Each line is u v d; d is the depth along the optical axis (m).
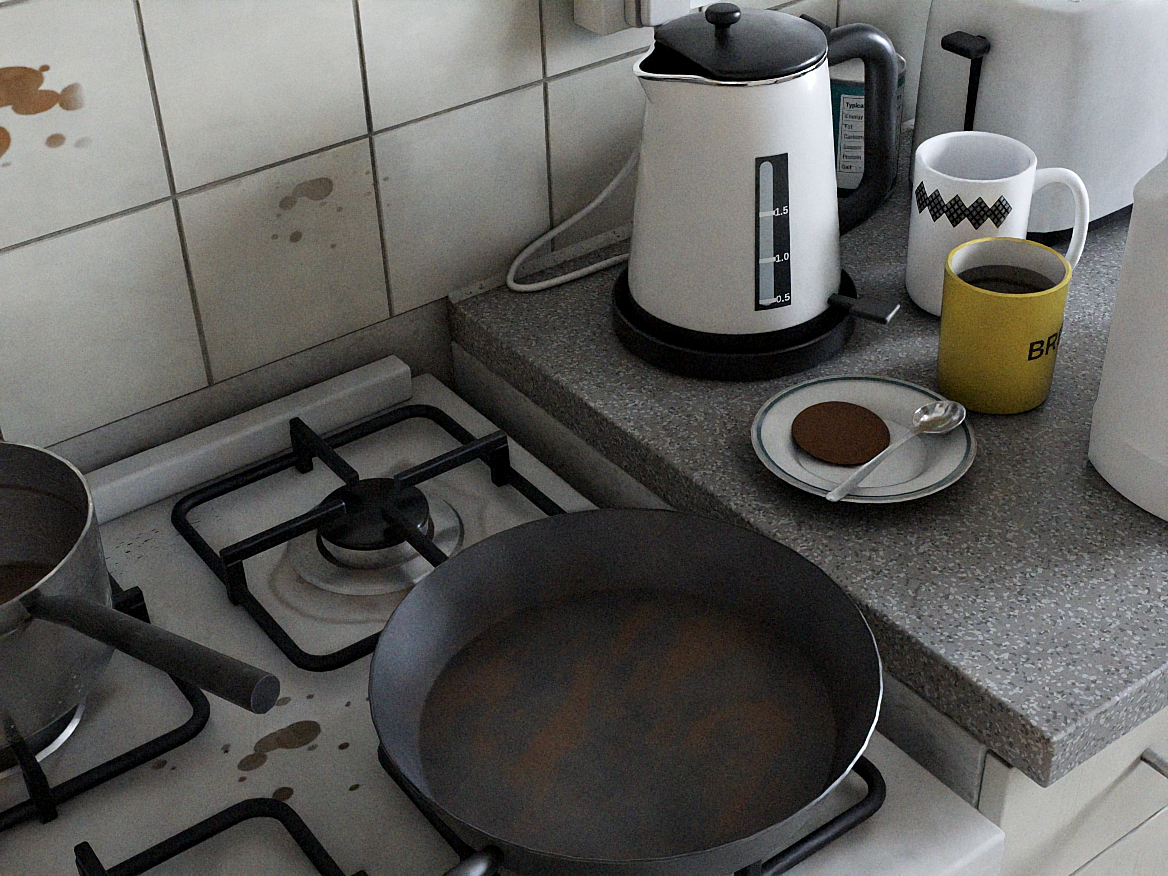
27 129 0.998
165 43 1.026
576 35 1.216
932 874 0.851
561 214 1.287
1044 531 0.999
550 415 1.192
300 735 0.950
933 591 0.956
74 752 0.946
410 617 0.909
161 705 0.976
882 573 0.971
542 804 0.839
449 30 1.147
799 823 0.793
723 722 0.883
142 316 1.104
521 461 1.168
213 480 1.163
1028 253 1.106
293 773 0.926
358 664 0.999
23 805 0.891
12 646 0.859
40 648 0.874
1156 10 1.224
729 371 1.142
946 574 0.969
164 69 1.033
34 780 0.882
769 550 0.941
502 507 1.124
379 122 1.147
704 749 0.867
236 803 0.909
